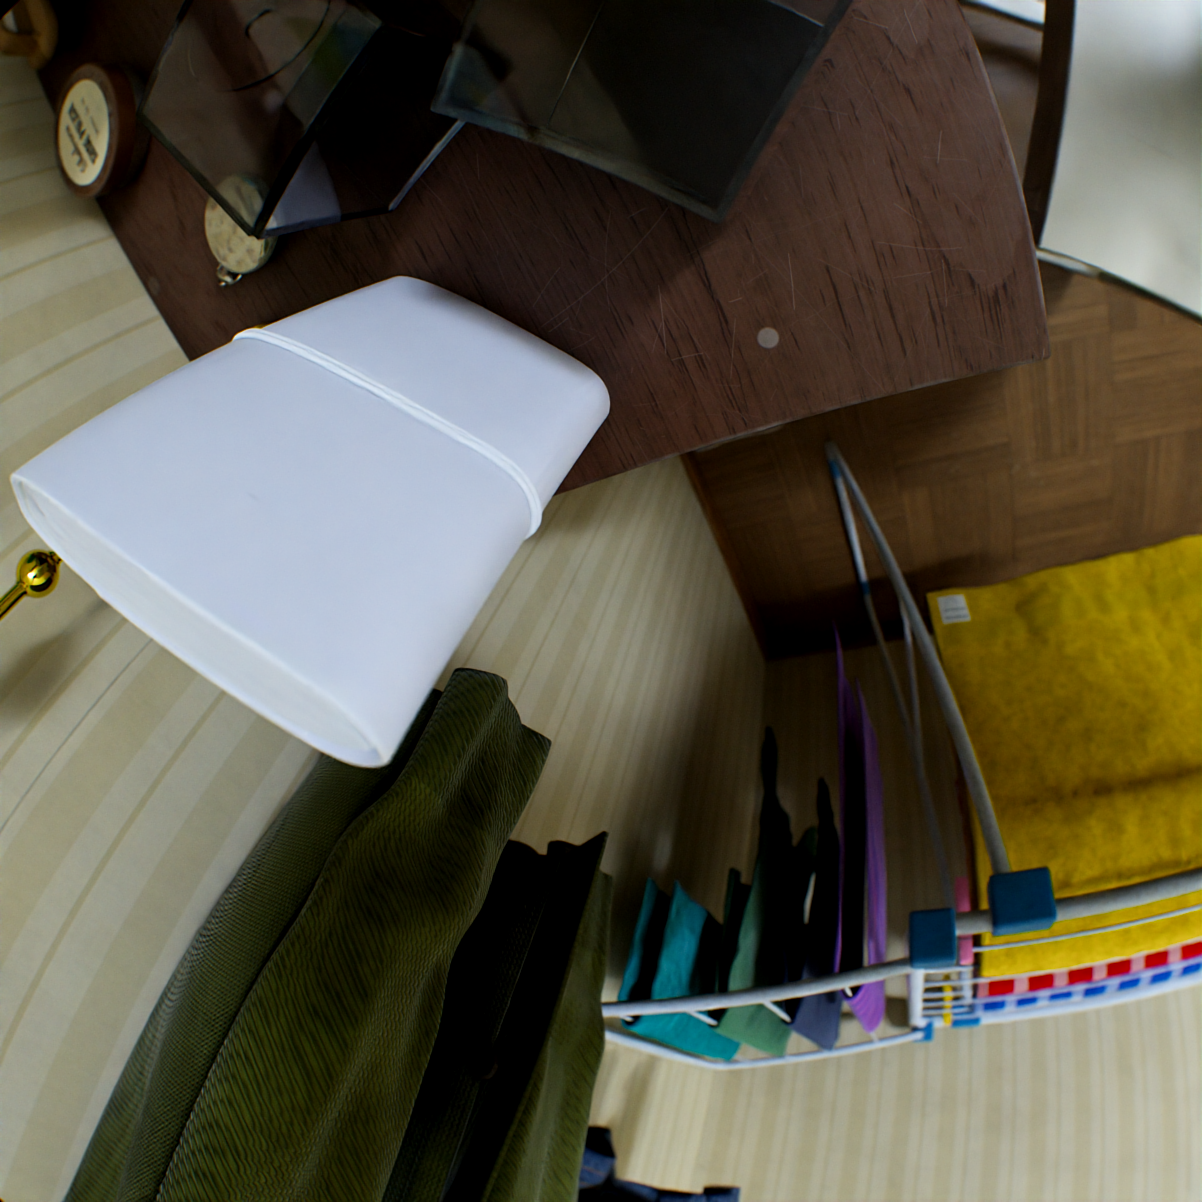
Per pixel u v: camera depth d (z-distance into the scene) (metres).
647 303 0.184
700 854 0.767
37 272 0.149
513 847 0.363
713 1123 0.602
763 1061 0.612
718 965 0.446
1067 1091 0.405
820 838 0.522
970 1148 0.417
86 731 0.174
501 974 0.202
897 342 0.169
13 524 0.152
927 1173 0.417
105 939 0.153
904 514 1.036
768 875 0.553
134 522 0.079
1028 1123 0.402
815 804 0.981
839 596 1.216
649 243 0.168
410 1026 0.153
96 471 0.079
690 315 0.183
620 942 0.533
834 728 1.094
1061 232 0.222
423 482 0.124
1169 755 0.350
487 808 0.209
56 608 0.170
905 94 0.111
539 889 0.235
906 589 0.584
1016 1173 0.356
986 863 0.392
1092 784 0.383
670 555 0.876
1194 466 0.737
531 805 0.460
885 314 0.164
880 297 0.161
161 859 0.192
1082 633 0.495
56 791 0.154
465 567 0.120
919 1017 0.519
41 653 0.160
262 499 0.098
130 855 0.179
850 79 0.113
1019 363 0.159
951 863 0.763
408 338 0.158
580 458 0.236
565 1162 0.192
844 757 0.522
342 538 0.103
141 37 0.106
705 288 0.175
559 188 0.159
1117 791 0.362
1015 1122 0.413
